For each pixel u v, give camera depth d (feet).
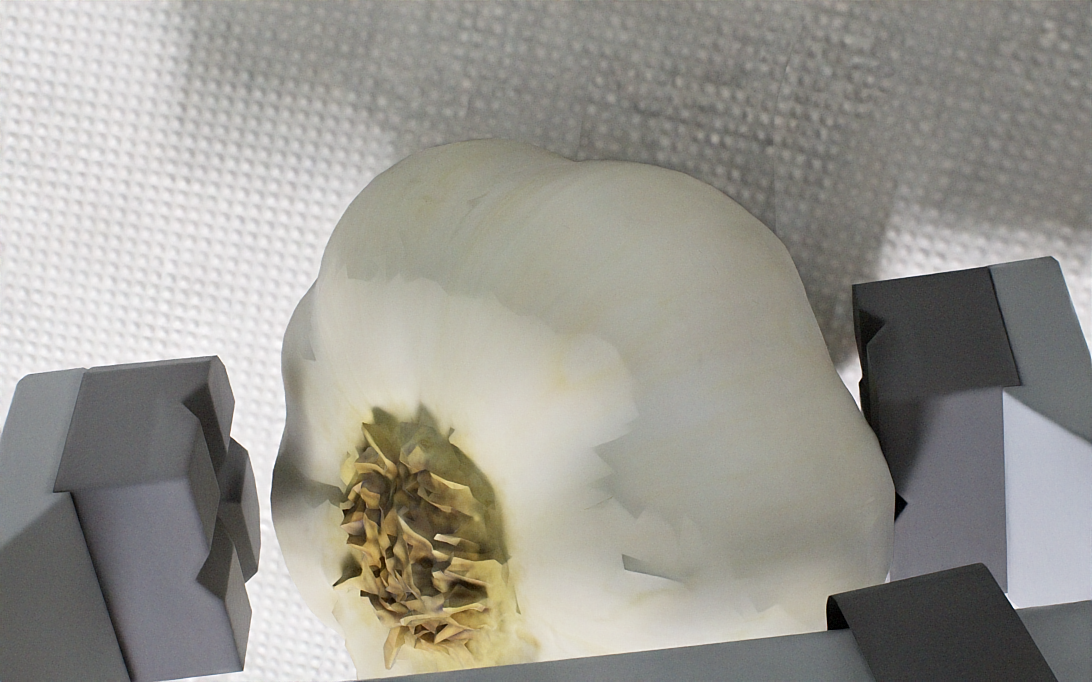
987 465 0.516
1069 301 0.526
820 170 0.576
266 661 0.659
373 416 0.525
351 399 0.529
